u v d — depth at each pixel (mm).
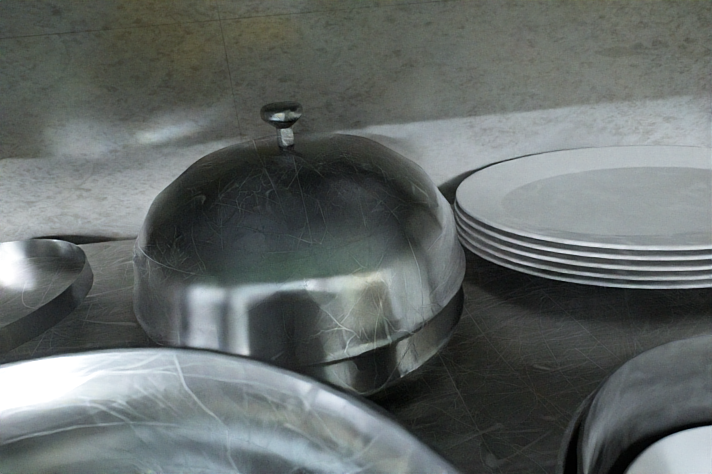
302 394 119
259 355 289
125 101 514
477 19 511
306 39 504
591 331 352
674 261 367
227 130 539
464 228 437
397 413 297
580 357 329
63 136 525
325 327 285
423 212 327
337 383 304
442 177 592
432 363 335
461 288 405
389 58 521
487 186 493
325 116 543
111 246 544
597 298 388
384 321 298
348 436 113
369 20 501
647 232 393
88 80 501
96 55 491
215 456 139
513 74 542
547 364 325
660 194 458
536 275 391
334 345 290
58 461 142
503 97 553
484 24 514
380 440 106
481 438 276
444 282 333
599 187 484
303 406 120
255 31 495
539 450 266
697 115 588
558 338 348
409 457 100
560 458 177
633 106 574
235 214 297
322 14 494
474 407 297
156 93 514
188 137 539
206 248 291
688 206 430
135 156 543
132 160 544
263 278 281
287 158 331
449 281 339
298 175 315
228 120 534
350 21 500
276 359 288
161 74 505
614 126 584
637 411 209
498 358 334
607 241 366
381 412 107
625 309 372
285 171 319
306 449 124
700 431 211
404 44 516
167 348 132
